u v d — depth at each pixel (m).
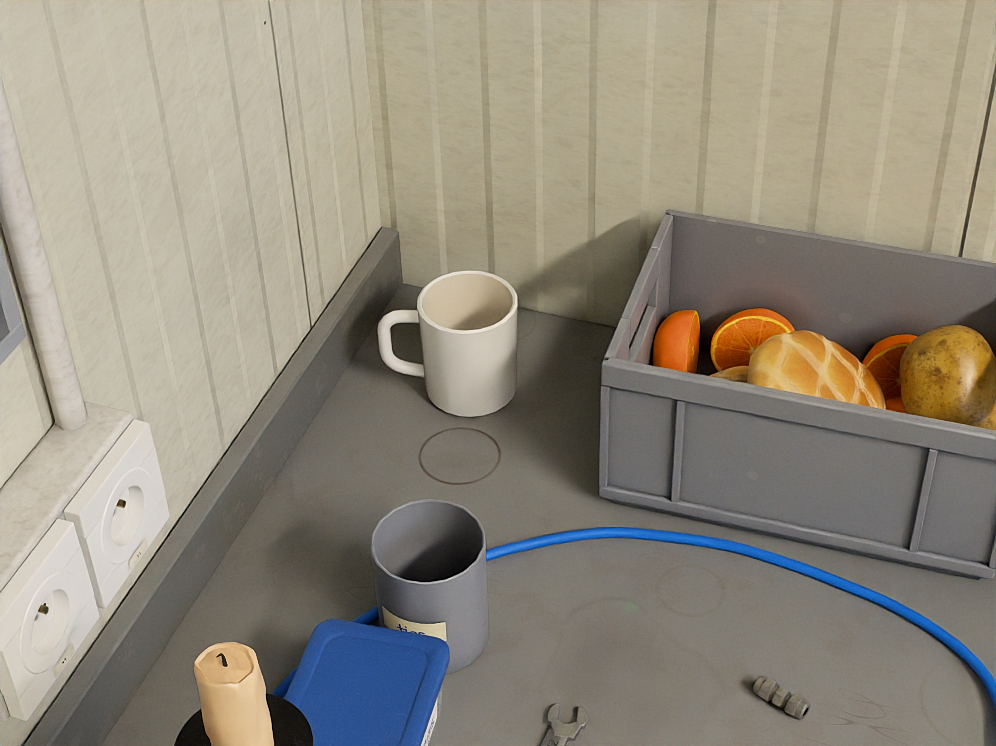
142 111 1.059
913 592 1.234
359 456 1.358
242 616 1.233
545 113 1.358
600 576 1.253
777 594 1.236
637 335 1.321
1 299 0.917
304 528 1.299
